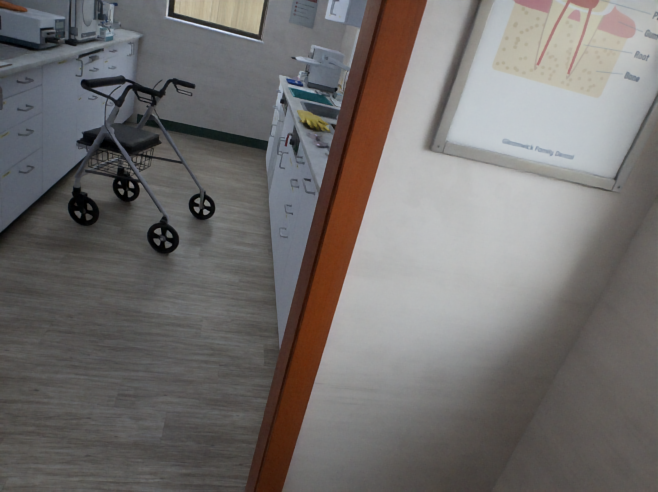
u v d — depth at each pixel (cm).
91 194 326.8
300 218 211.8
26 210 284.7
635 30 90.6
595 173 103.2
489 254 109.0
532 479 132.4
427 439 133.8
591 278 116.6
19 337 192.9
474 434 135.7
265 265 297.7
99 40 355.7
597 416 114.7
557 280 115.3
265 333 235.5
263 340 230.2
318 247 101.6
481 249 108.1
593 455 114.1
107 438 161.7
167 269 265.6
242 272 283.0
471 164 98.4
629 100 96.8
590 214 108.2
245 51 492.4
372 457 133.7
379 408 125.6
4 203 238.2
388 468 136.8
